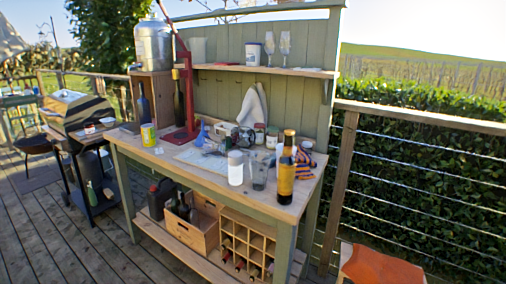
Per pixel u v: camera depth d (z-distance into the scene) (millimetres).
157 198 1527
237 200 813
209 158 1032
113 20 3213
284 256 797
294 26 1063
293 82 1148
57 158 1900
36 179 2449
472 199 1329
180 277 1428
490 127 770
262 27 1158
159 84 1360
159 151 1115
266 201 756
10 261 1440
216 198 946
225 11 1190
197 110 1608
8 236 1647
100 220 1888
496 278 1273
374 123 1567
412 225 1587
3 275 1339
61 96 1638
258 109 1216
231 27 1264
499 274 1290
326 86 979
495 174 1140
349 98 1530
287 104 1201
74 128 1544
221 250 1302
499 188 1175
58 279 1348
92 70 3632
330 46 968
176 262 1536
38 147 2331
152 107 1650
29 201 2076
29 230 1723
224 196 913
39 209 1974
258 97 1202
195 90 1564
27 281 1317
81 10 3503
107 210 2017
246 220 1155
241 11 1137
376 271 887
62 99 1586
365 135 1625
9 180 2418
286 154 687
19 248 1548
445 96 1217
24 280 1321
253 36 1202
